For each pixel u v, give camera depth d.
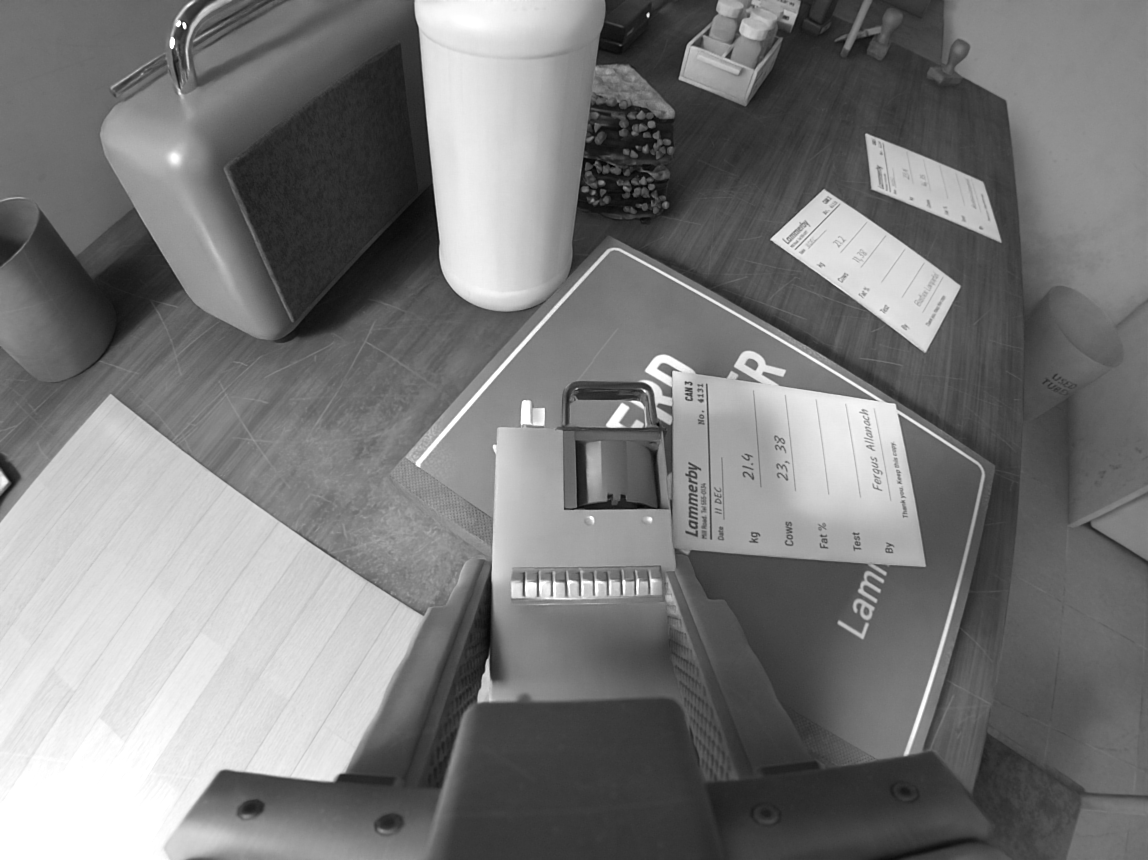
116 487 0.275
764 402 0.326
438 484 0.280
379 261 0.375
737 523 0.287
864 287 0.419
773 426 0.319
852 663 0.259
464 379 0.337
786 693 0.249
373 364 0.335
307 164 0.261
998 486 0.347
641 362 0.331
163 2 0.317
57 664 0.226
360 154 0.296
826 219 0.454
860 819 0.074
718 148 0.486
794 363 0.345
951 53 0.620
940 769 0.081
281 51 0.234
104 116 0.323
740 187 0.461
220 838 0.069
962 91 0.658
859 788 0.080
